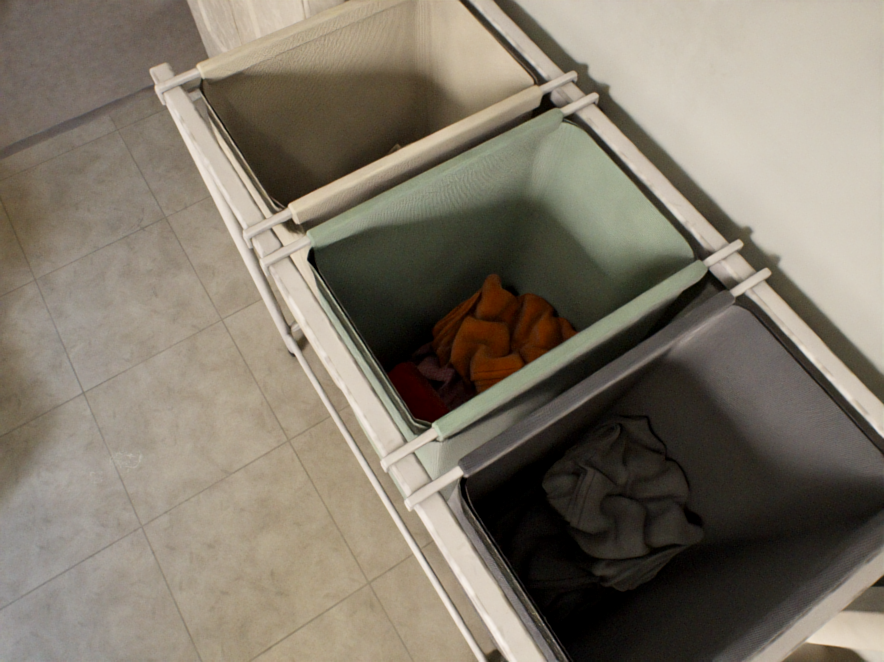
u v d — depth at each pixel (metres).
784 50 0.440
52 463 1.229
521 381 0.476
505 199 0.681
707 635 0.471
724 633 0.453
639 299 0.506
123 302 1.375
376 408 0.476
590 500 0.668
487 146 0.568
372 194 0.582
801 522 0.574
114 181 1.508
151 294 1.384
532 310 0.776
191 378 1.305
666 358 0.633
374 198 0.543
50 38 1.702
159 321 1.358
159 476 1.222
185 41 1.703
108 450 1.241
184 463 1.233
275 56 0.646
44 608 1.122
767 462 0.596
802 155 0.470
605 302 0.715
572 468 0.711
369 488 1.219
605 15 0.573
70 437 1.250
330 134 0.793
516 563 0.732
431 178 0.552
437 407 0.730
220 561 1.160
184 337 1.343
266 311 1.371
